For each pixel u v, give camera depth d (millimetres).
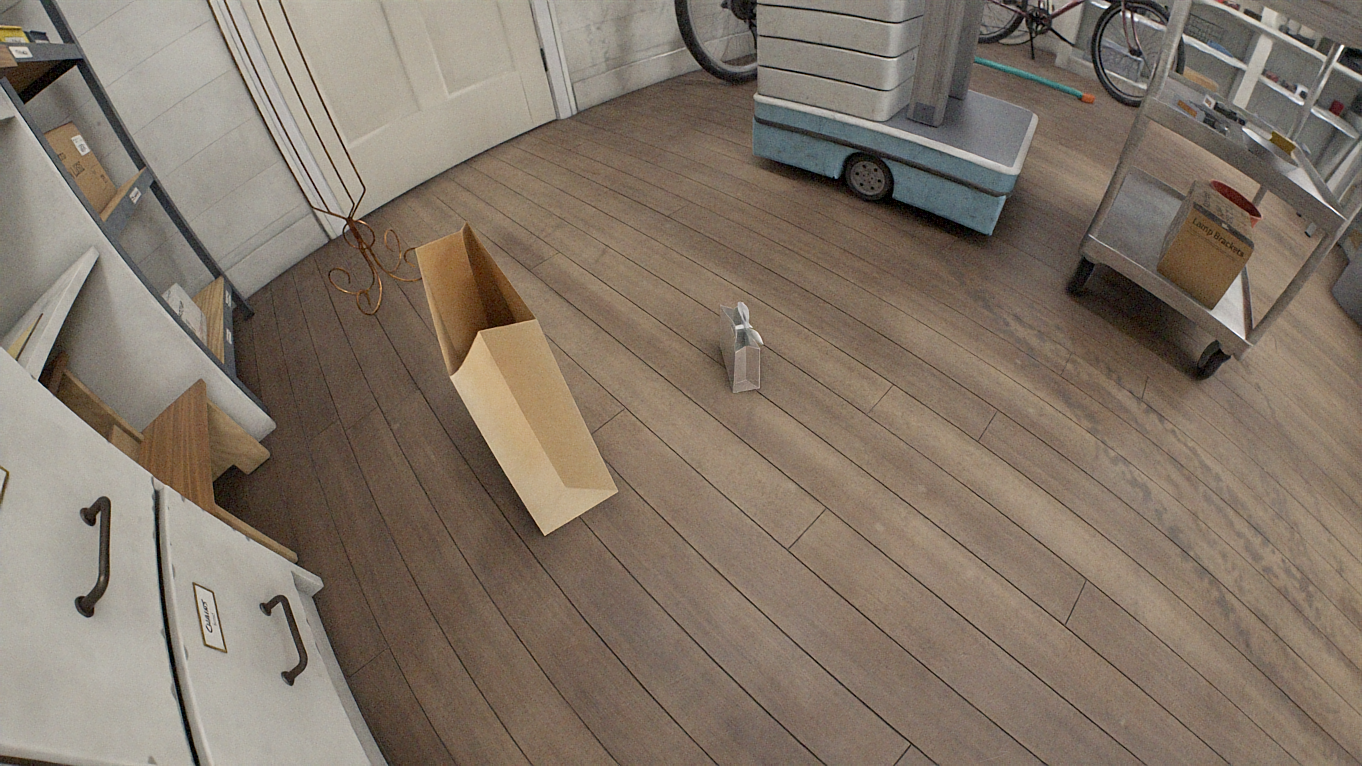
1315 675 323
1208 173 1361
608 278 1035
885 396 785
